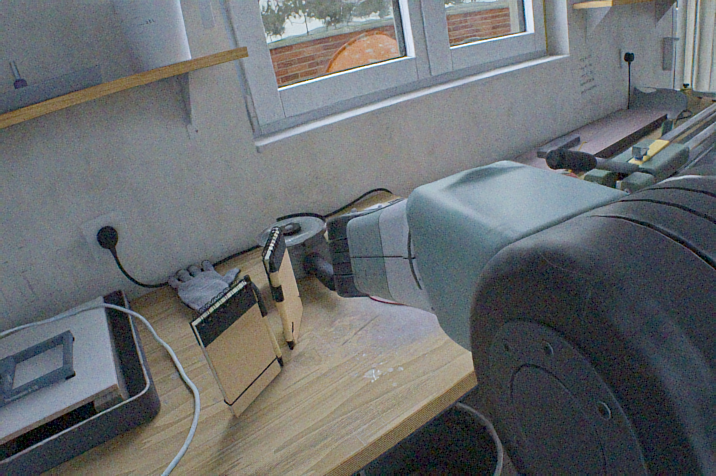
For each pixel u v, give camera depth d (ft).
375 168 3.709
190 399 1.868
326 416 1.660
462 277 0.535
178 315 2.537
